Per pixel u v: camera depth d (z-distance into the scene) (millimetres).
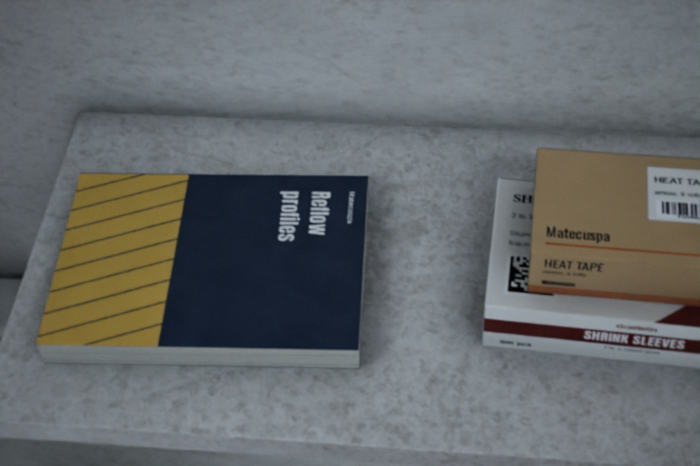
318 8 863
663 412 766
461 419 769
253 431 770
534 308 766
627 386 779
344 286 813
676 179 777
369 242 864
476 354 800
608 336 773
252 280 819
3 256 1135
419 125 943
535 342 791
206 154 926
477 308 823
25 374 806
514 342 795
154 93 947
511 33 862
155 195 872
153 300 812
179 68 923
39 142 1006
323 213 854
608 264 741
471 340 807
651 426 760
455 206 882
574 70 883
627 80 885
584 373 787
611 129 925
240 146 929
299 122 943
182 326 798
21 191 1058
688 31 845
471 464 764
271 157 921
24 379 803
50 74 943
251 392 789
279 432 769
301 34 884
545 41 865
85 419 781
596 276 752
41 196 1060
